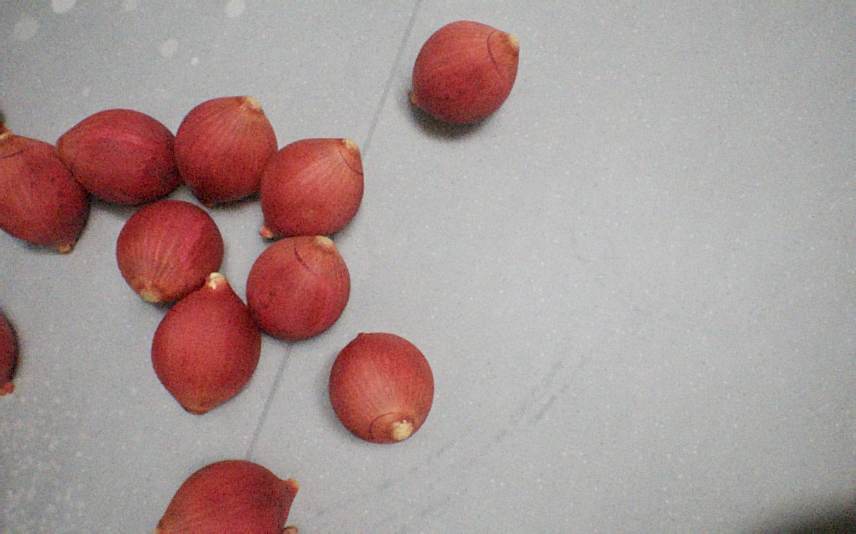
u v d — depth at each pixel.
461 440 0.438
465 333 0.450
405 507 0.433
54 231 0.437
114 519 0.441
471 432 0.439
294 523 0.435
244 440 0.446
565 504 0.428
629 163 0.465
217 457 0.445
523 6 0.489
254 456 0.444
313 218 0.411
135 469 0.446
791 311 0.441
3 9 0.514
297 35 0.495
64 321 0.467
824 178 0.455
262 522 0.383
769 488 0.422
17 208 0.414
